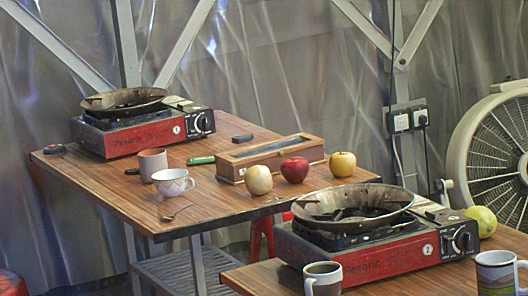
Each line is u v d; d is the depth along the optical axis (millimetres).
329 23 5686
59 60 5207
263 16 5951
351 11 5158
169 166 4439
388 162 6813
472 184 5202
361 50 6899
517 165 5109
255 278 3448
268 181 4017
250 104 6748
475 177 5196
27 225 5271
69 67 4835
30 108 5200
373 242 3304
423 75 7037
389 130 5275
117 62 5567
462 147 5090
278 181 4149
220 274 3514
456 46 7073
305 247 3357
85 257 5369
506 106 5208
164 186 4105
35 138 5226
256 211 3951
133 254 4721
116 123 4589
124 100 4810
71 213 5321
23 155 5221
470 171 5185
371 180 4057
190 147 4611
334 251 3281
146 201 4134
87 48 5862
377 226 3330
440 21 7019
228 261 4621
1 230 5240
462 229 3349
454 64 7086
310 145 4235
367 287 3301
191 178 4104
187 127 4646
